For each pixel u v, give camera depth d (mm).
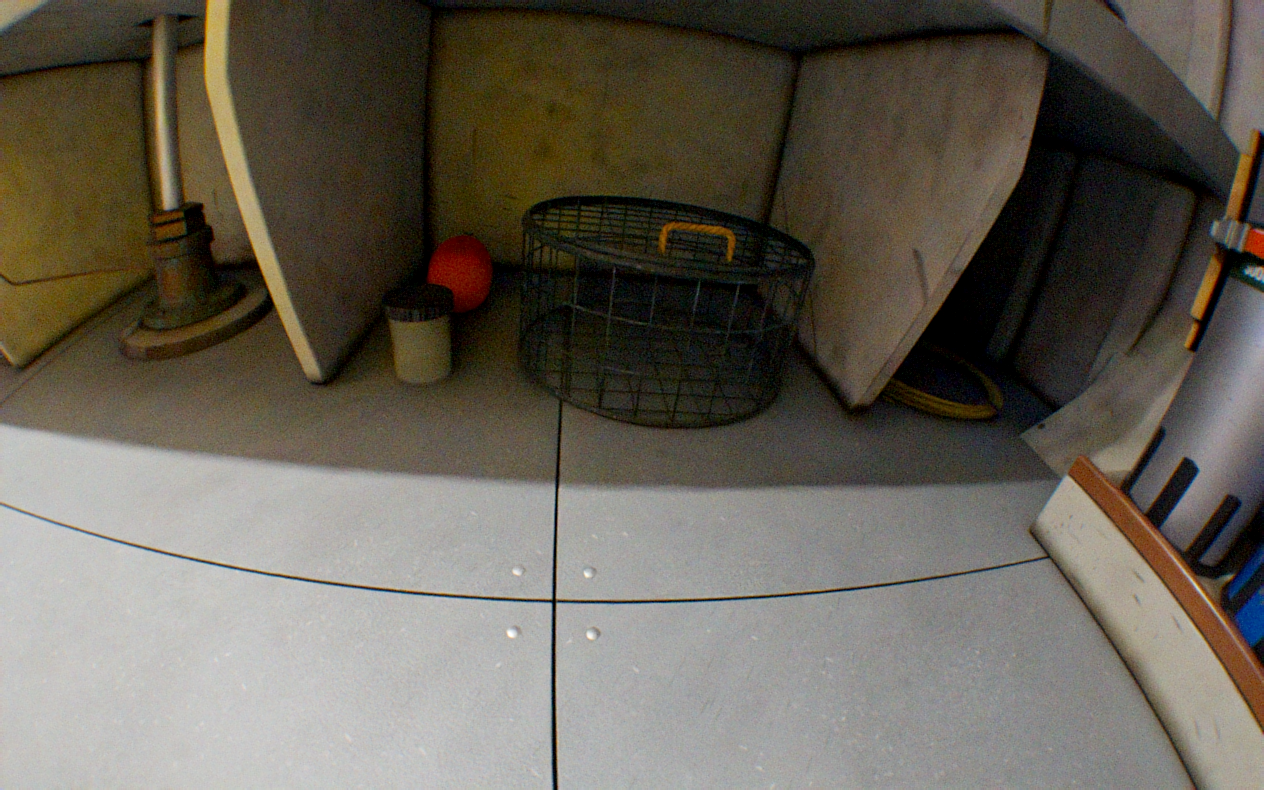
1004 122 390
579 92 870
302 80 400
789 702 333
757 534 489
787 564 458
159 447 435
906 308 586
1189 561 326
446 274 765
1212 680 226
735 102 908
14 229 398
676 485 538
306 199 476
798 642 382
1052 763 266
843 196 735
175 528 354
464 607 371
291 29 346
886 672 358
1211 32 317
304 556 375
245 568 347
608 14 773
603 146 936
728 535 483
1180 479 341
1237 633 218
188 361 595
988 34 381
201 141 763
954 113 464
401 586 375
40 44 239
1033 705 319
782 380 785
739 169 988
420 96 795
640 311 937
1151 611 325
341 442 512
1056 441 694
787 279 567
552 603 398
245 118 324
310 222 496
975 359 1040
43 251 488
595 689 329
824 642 383
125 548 313
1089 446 647
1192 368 351
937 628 399
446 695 304
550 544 444
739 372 777
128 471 390
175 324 619
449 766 260
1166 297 584
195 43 632
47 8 167
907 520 530
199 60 660
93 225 618
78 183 542
